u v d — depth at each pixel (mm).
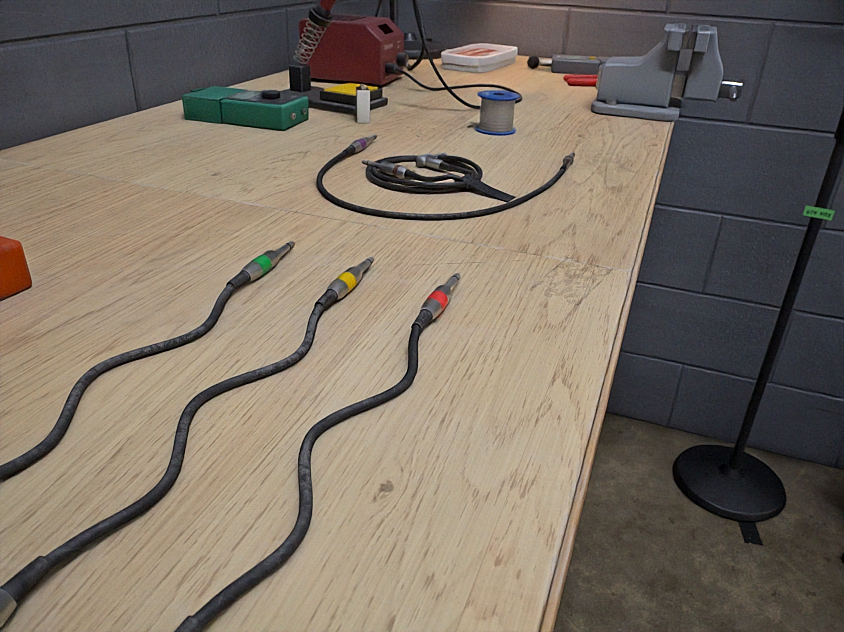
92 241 553
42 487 310
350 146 789
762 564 1441
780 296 1581
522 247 574
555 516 305
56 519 294
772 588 1387
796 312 1584
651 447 1765
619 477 1661
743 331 1649
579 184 730
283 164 756
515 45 1545
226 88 951
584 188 719
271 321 450
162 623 251
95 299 467
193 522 295
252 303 470
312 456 335
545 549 289
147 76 956
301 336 434
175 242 557
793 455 1745
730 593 1373
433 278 515
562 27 1493
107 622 251
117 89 910
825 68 1354
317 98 1009
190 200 645
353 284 486
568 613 1318
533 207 662
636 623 1304
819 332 1585
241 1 1117
